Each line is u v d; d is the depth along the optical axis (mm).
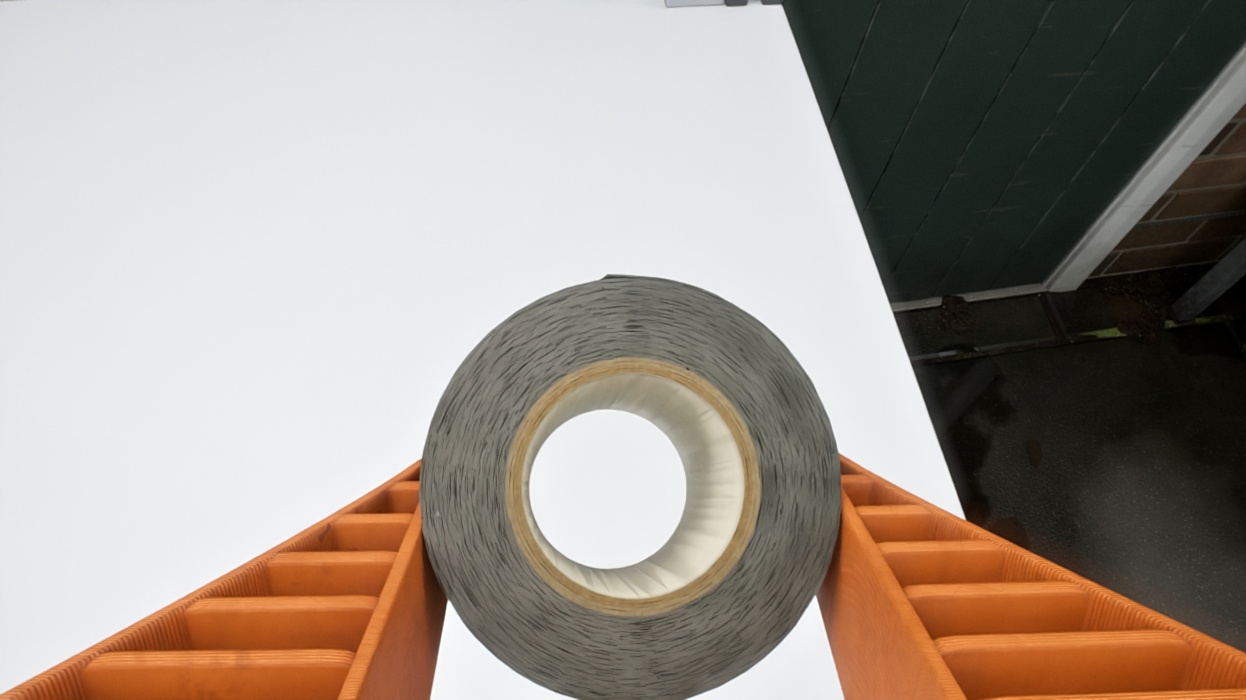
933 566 105
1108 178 1289
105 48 554
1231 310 1547
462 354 474
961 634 98
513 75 573
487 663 401
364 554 103
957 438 1383
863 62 988
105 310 468
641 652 108
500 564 109
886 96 1043
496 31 590
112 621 395
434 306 487
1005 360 1459
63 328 460
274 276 487
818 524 113
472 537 109
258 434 443
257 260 490
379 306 484
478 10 598
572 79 576
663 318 115
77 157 513
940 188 1226
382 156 532
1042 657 87
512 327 113
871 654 101
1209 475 1391
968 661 87
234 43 565
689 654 109
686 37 604
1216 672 86
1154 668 88
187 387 451
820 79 997
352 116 545
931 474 465
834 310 509
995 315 1502
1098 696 80
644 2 616
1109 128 1185
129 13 570
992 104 1095
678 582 115
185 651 86
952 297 1509
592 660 107
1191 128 1200
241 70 555
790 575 111
